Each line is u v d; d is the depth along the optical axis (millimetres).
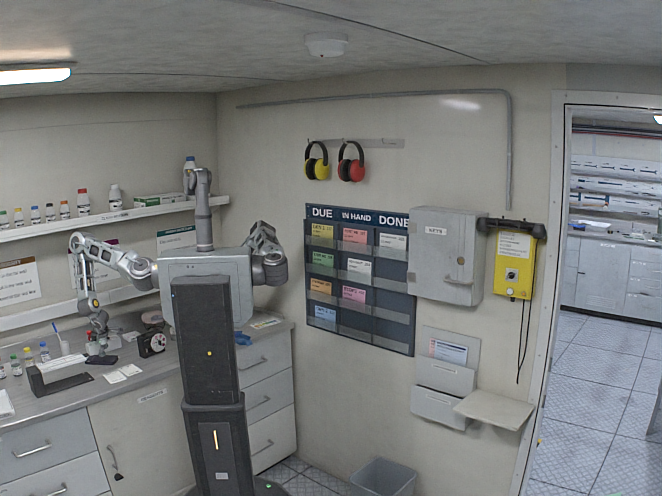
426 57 1586
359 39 1292
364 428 2381
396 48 1428
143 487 1940
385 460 2301
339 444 2522
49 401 1637
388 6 933
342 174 2094
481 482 1974
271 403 2521
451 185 1861
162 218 2542
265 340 2436
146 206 2307
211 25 1050
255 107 2493
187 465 2129
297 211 2420
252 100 2500
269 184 2519
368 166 2099
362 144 2093
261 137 2500
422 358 2034
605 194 5036
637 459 2411
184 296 1588
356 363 2339
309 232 2380
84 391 1748
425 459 2161
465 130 1781
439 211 1806
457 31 1149
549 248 1640
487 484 1954
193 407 1659
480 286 1810
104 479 1782
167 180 2534
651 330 4317
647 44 1002
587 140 5078
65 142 2062
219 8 905
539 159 1616
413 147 1940
